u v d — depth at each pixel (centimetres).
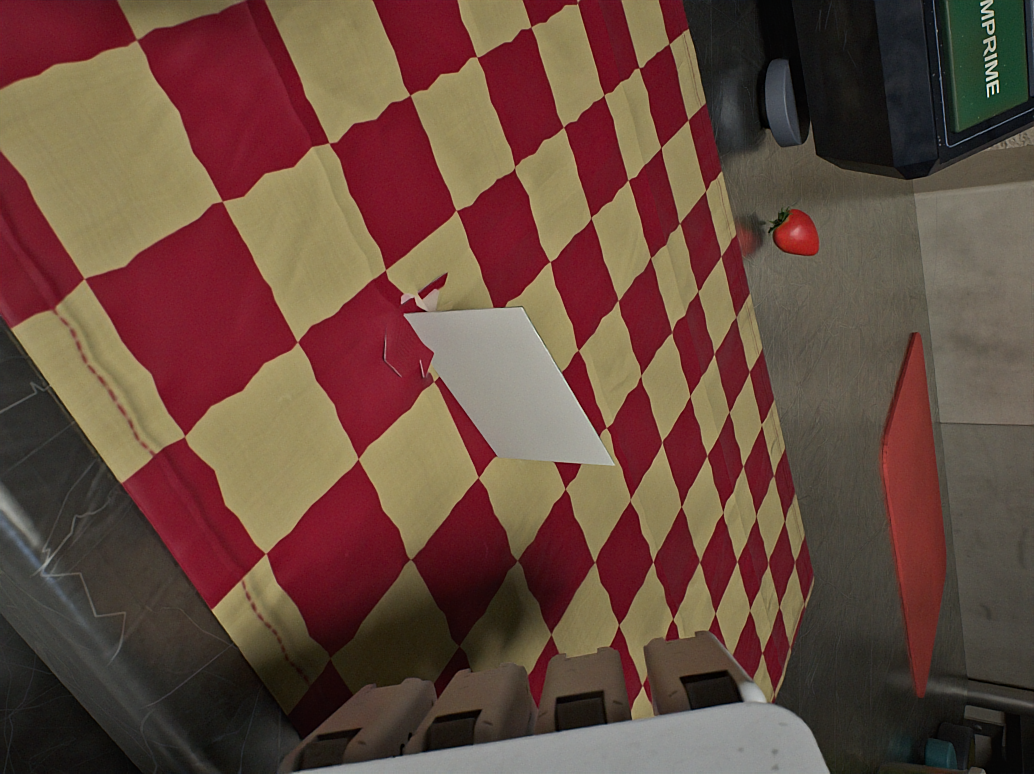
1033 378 89.1
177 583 16.3
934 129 37.0
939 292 88.8
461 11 23.5
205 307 16.7
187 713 16.4
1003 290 85.4
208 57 16.8
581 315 28.9
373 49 20.7
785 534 47.6
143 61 15.6
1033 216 79.9
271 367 18.1
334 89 19.6
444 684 22.8
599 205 30.0
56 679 19.7
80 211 14.6
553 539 27.4
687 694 12.4
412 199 21.8
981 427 106.4
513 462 25.5
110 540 15.2
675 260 35.3
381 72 20.9
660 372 34.1
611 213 30.7
